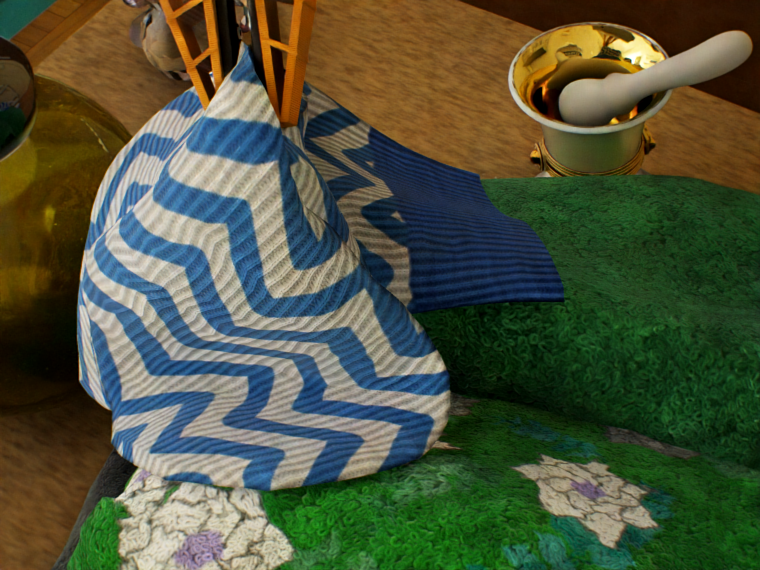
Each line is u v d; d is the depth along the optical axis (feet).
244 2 1.977
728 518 1.191
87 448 1.573
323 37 1.922
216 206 1.053
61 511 1.529
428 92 1.846
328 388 1.198
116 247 1.134
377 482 1.129
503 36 1.896
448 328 1.303
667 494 1.202
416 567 1.086
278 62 1.070
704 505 1.199
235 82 1.037
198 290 1.106
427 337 1.149
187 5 1.057
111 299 1.170
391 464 1.134
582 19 4.872
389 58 1.888
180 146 1.225
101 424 1.590
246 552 1.092
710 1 4.538
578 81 1.597
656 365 1.294
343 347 1.142
